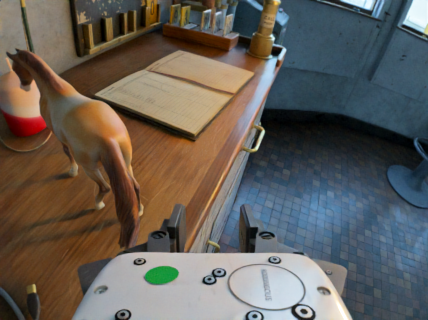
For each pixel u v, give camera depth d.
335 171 1.774
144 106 0.410
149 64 0.558
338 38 1.592
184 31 0.691
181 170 0.331
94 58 0.555
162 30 0.771
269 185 1.578
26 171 0.288
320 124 2.224
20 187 0.269
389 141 2.241
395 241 1.374
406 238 1.400
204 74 0.531
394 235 1.408
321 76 1.900
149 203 0.286
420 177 1.651
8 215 0.239
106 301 0.075
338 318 0.069
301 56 1.668
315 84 1.949
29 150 0.312
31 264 0.209
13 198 0.256
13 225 0.233
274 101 2.016
